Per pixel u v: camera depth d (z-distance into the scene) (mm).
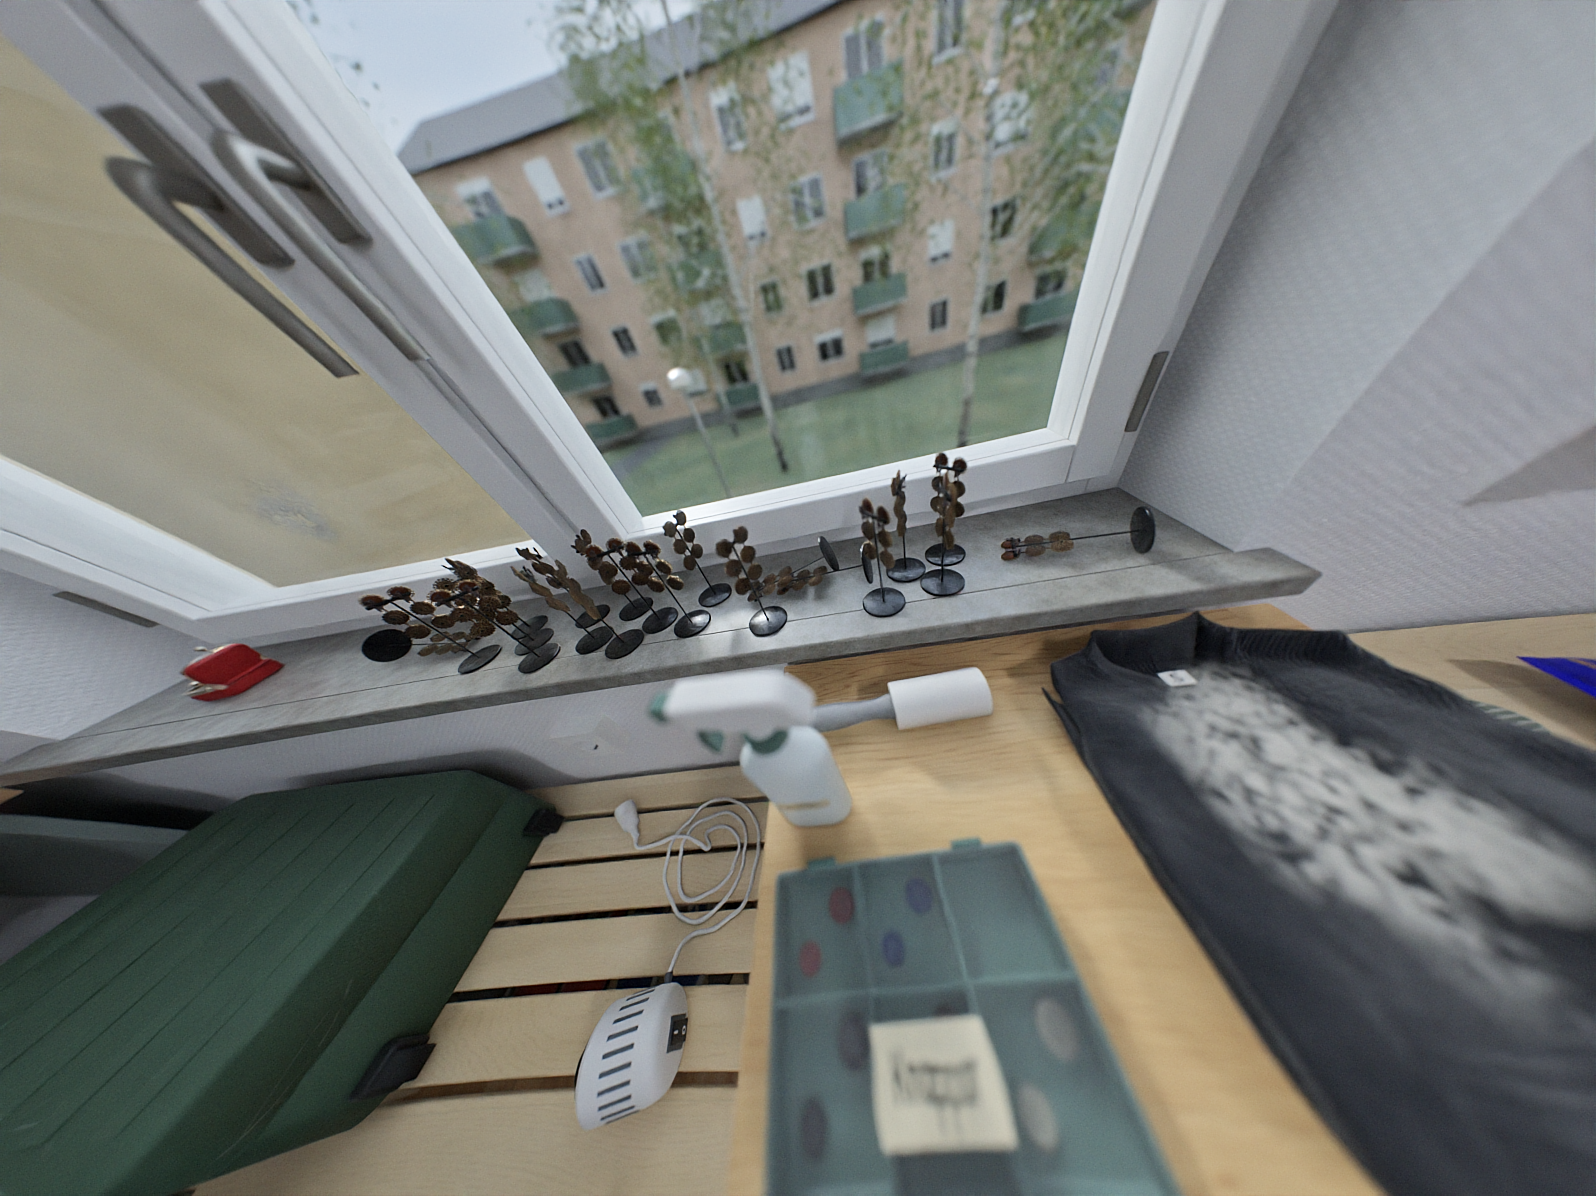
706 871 589
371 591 606
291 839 587
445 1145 455
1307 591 412
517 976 550
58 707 604
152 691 660
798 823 316
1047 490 509
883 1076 198
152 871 603
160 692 662
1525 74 221
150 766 676
